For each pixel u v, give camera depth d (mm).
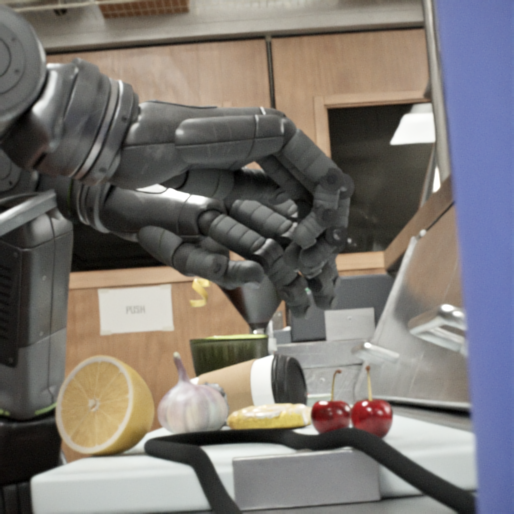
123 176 725
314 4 4368
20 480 1059
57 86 699
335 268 886
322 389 2079
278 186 815
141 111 723
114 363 827
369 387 803
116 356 4294
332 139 9558
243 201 869
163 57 4394
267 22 4364
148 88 4384
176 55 4394
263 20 4365
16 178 940
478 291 177
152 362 4290
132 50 4398
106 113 709
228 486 649
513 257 163
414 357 1384
